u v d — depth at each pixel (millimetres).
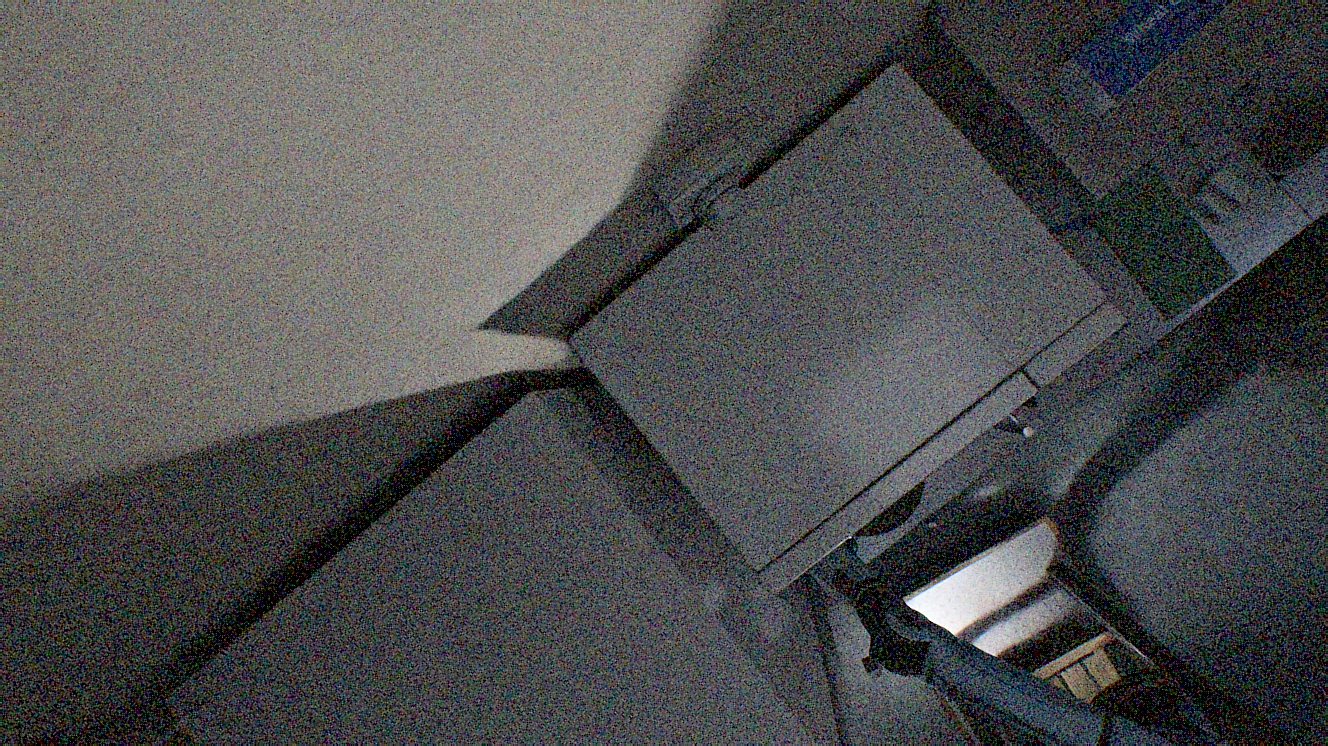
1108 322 775
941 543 2373
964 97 1061
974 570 2195
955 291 793
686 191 625
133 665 803
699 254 828
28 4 180
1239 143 1437
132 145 235
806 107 765
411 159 349
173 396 383
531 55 344
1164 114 748
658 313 834
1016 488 2344
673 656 831
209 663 903
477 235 473
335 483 742
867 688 2402
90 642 633
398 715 872
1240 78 739
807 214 813
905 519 1458
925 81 1039
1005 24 768
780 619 1101
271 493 629
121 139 230
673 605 831
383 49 275
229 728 899
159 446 418
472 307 581
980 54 771
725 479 824
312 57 255
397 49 280
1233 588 2264
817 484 811
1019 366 786
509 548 855
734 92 577
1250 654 2258
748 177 851
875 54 775
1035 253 783
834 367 809
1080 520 2320
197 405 408
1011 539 2183
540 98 383
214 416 434
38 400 310
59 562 457
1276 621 2249
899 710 2389
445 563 865
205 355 370
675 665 831
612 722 840
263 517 671
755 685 819
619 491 859
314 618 886
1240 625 2262
